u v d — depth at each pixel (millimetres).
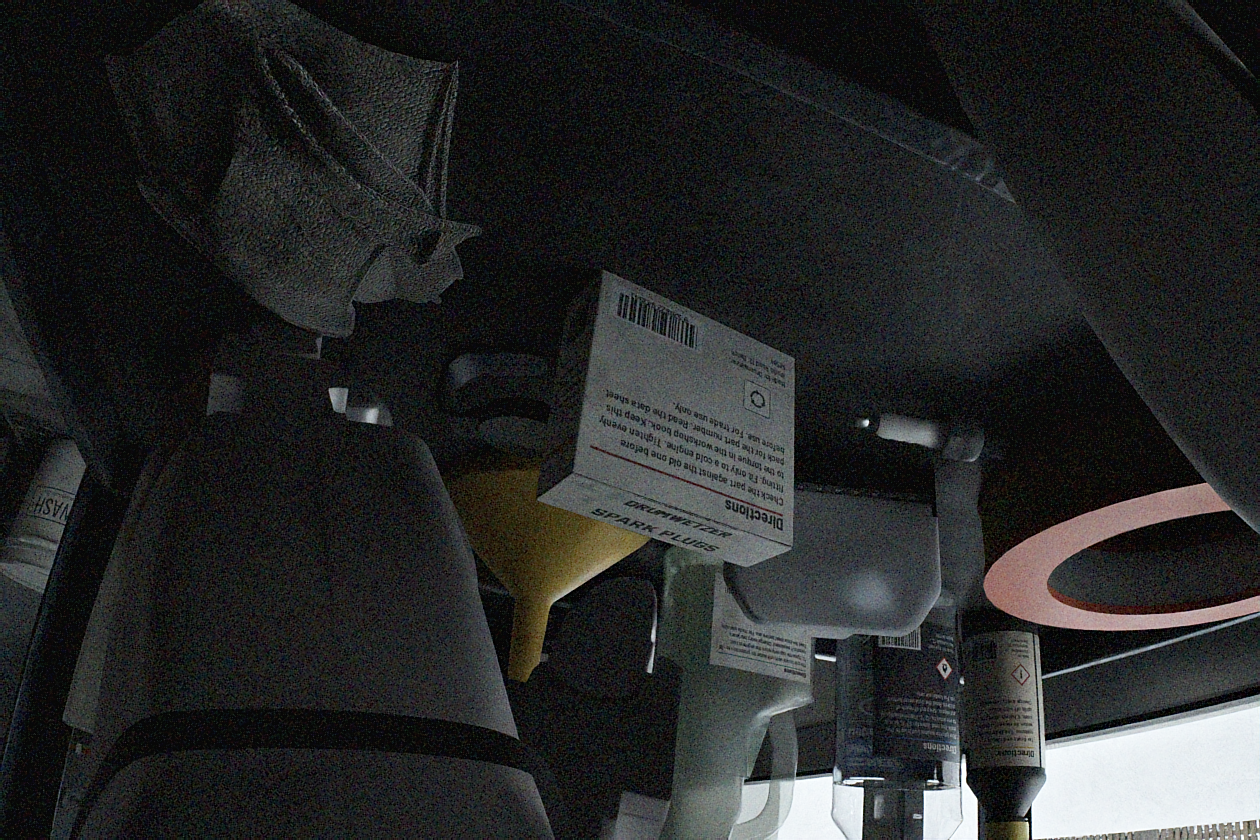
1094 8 93
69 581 497
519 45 236
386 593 70
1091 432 381
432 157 267
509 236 315
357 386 139
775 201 284
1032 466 409
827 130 253
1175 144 81
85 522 518
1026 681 617
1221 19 76
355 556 73
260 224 262
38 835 424
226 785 52
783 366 361
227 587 64
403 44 238
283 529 72
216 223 254
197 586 63
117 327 399
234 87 236
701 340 341
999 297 314
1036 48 105
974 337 339
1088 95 93
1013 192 119
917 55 215
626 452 300
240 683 57
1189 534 490
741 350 351
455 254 307
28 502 1732
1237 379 79
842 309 333
